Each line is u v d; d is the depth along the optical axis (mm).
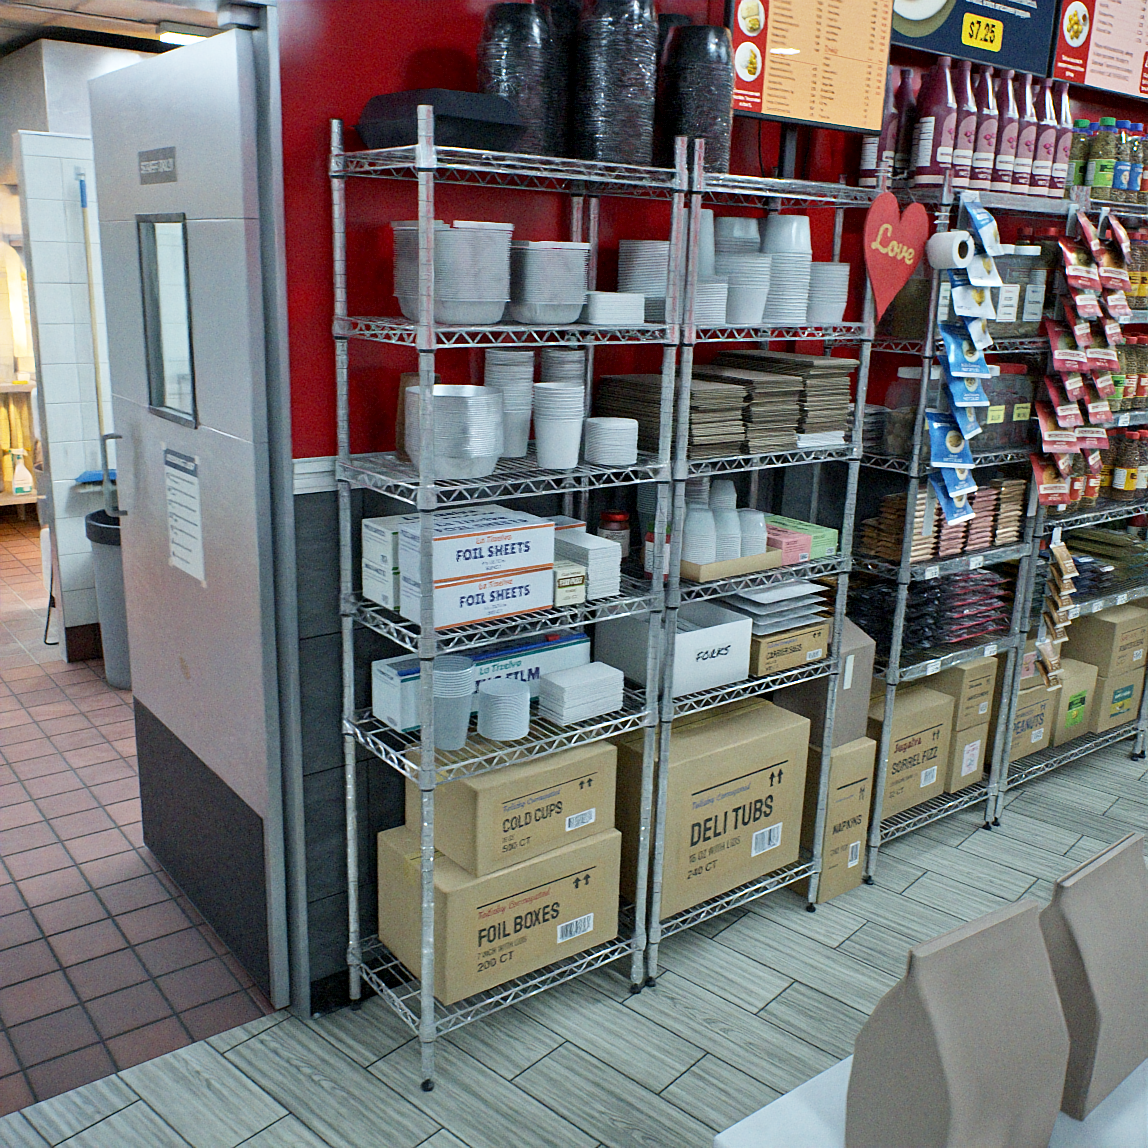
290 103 2097
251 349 2197
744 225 2623
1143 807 3753
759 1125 1030
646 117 2169
